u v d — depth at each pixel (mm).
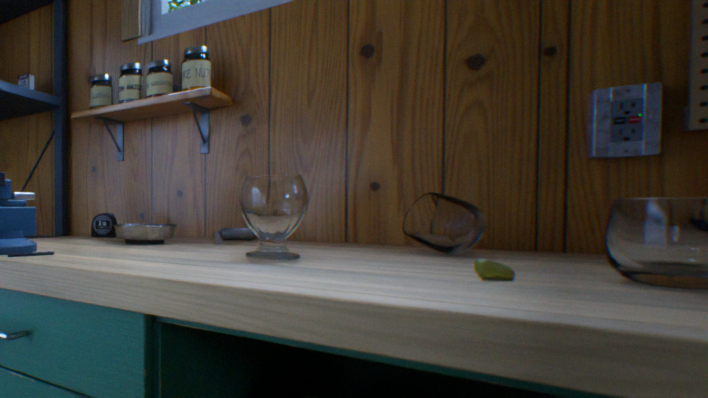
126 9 1337
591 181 755
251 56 1116
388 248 856
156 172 1299
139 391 549
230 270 565
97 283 564
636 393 283
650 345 279
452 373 371
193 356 627
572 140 768
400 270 560
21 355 688
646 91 689
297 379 1053
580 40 760
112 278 548
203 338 653
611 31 737
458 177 866
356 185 976
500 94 825
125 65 1234
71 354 621
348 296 399
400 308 362
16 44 1677
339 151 996
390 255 733
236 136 1145
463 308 350
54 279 612
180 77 1243
